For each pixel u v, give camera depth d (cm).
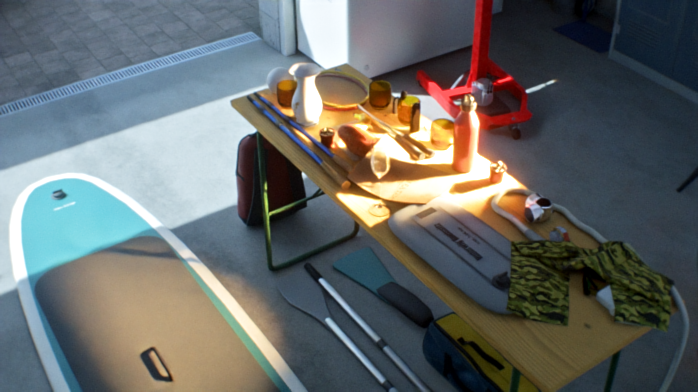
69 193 369.1
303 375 285.1
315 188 376.0
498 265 213.2
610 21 525.4
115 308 307.3
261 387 276.3
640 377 282.0
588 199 368.0
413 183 248.1
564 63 476.4
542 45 495.7
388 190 244.9
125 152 401.3
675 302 205.2
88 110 435.1
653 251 337.9
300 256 334.3
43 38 510.0
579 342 194.8
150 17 533.0
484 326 199.8
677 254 336.1
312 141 265.9
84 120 426.6
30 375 283.6
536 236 223.2
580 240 226.0
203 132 415.9
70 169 389.5
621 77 462.7
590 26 516.8
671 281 207.2
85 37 509.8
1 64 481.7
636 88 452.2
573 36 504.9
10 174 386.3
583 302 206.0
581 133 413.6
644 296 202.8
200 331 297.8
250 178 333.3
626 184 377.3
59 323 300.4
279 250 340.4
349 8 422.1
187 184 379.0
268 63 477.2
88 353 288.3
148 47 496.5
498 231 229.7
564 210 234.6
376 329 303.3
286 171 339.2
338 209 363.1
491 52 487.8
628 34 462.6
